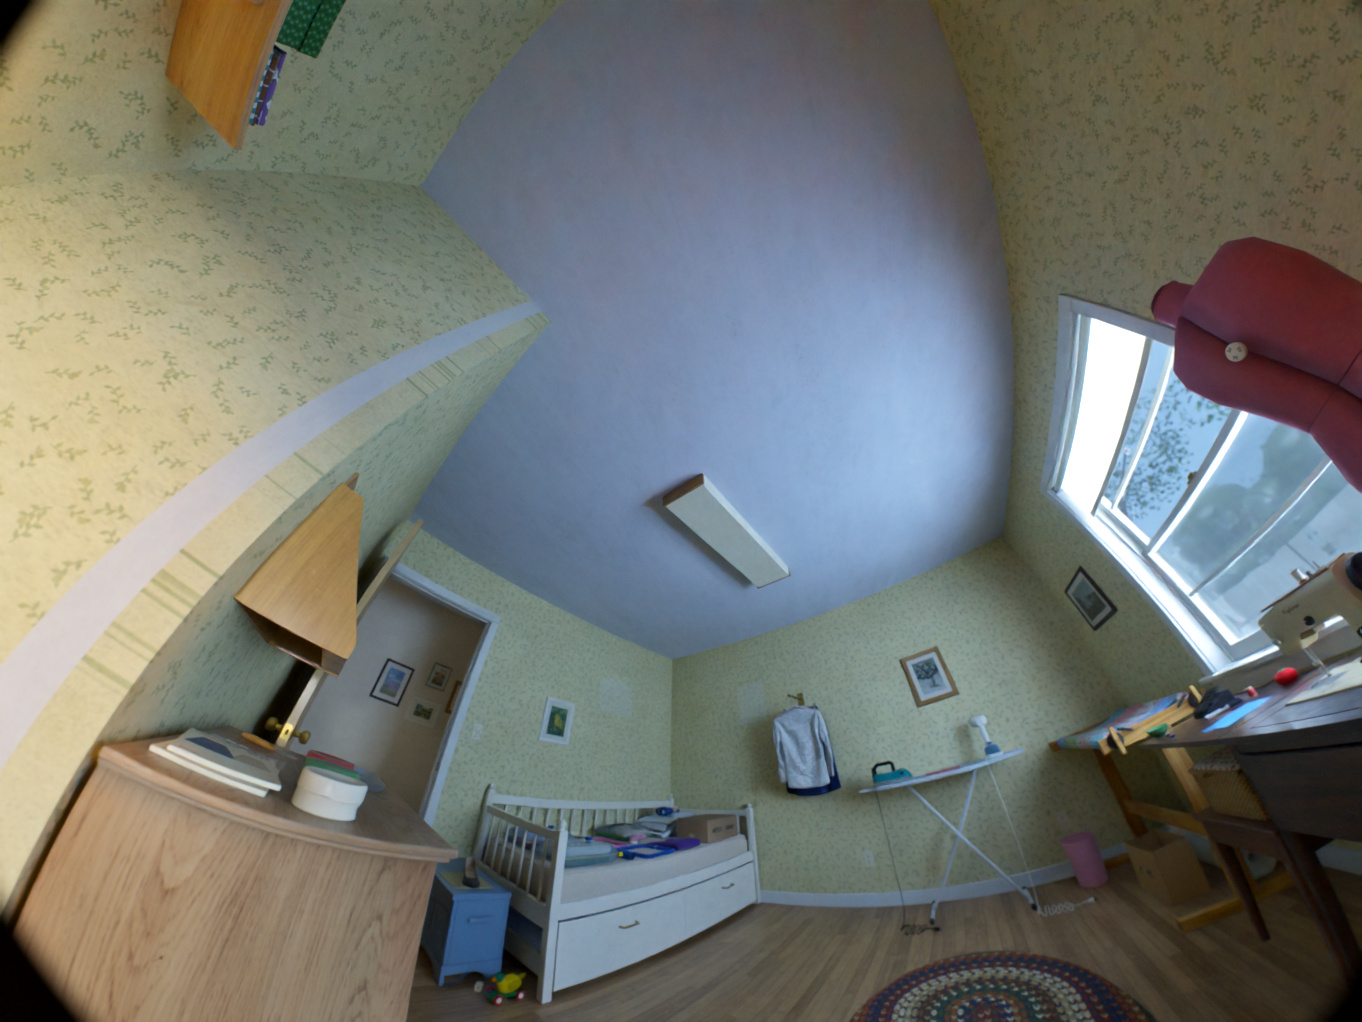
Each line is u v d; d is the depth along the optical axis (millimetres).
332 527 388
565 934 744
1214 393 253
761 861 1772
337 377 402
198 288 199
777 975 715
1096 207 474
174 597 136
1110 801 798
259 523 245
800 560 2327
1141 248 418
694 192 893
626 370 1343
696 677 3394
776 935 1061
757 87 661
